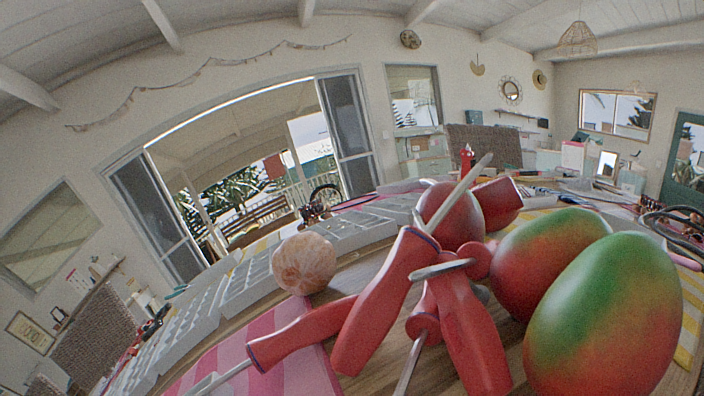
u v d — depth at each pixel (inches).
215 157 69.70
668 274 2.02
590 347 2.69
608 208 15.07
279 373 6.24
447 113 69.85
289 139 93.37
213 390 4.93
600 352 2.64
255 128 70.95
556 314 3.00
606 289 2.39
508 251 4.36
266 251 13.65
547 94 66.92
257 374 6.42
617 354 2.54
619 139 65.71
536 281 4.26
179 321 10.55
